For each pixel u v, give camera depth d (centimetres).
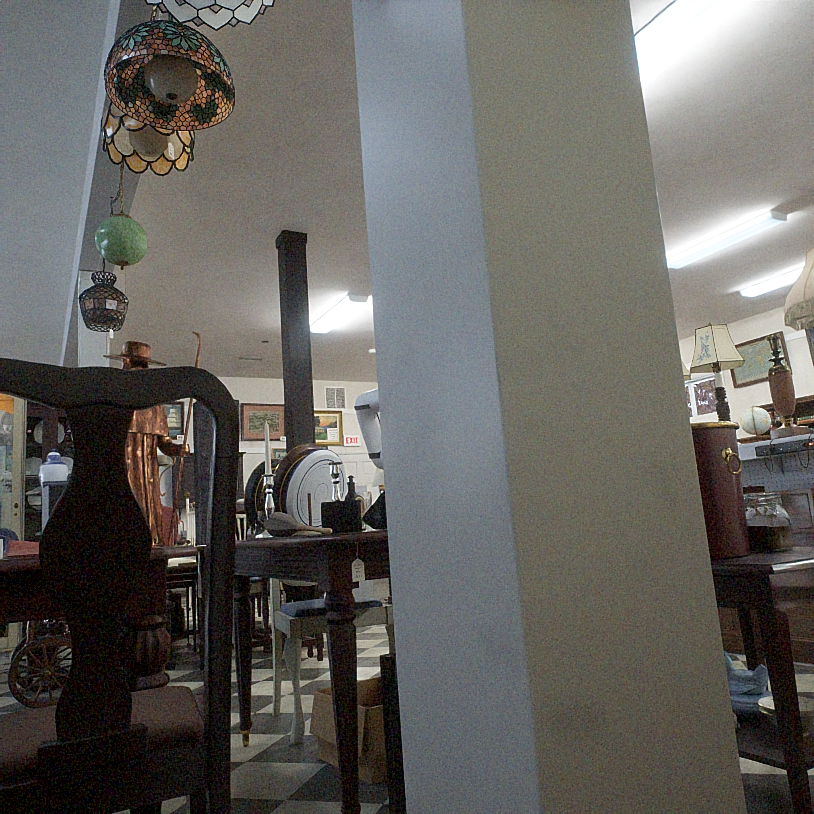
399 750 167.9
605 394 51.8
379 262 64.1
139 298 712.2
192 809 140.7
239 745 258.0
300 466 247.2
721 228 644.4
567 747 44.4
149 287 683.9
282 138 444.6
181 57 206.8
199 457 605.2
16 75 338.6
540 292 50.6
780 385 373.1
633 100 60.0
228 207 531.5
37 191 448.5
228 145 447.9
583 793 44.3
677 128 467.9
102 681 103.4
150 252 602.4
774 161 523.9
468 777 49.8
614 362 52.9
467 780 49.9
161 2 194.4
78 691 101.8
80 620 102.2
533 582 45.5
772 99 442.3
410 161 59.1
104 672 103.6
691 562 52.9
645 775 47.0
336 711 173.6
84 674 102.3
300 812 191.6
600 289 53.7
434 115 55.6
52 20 305.4
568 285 52.1
